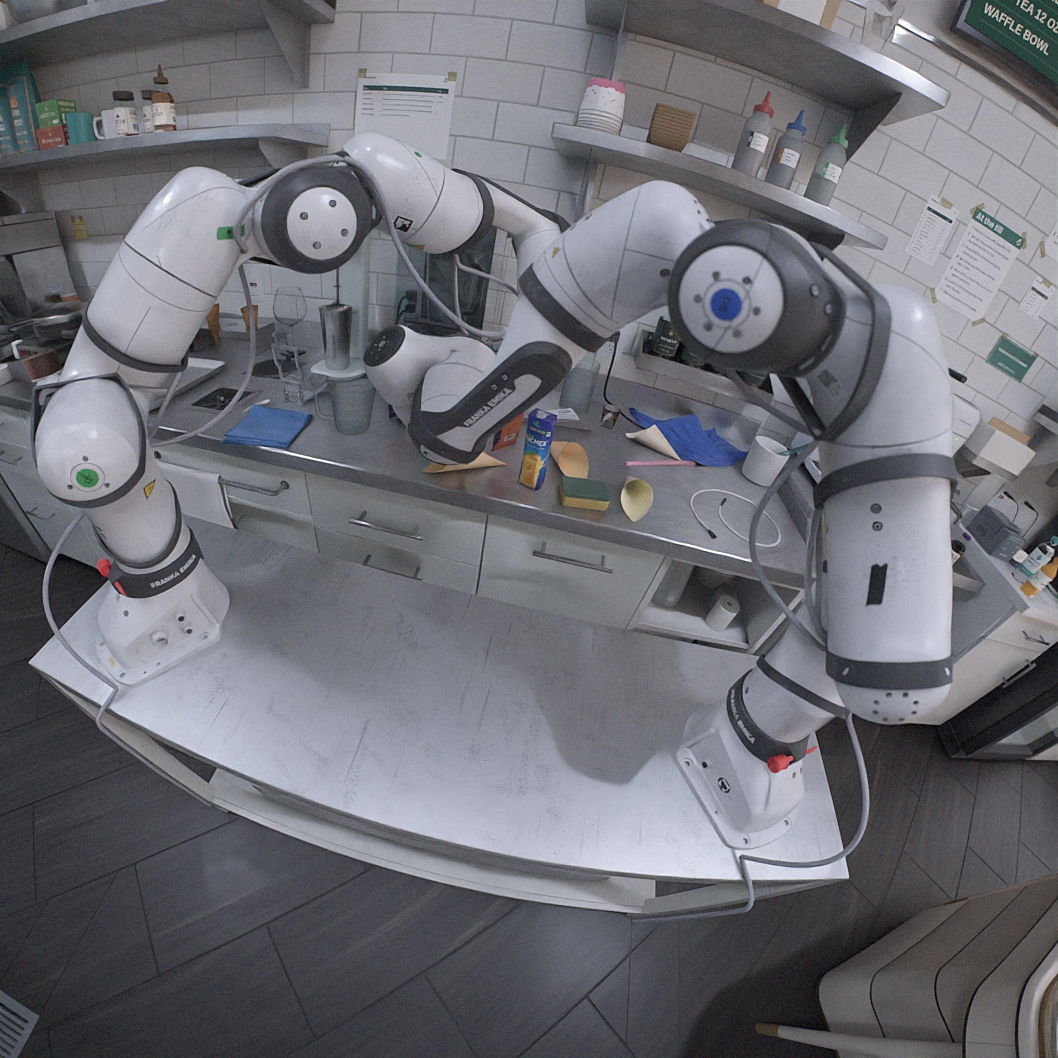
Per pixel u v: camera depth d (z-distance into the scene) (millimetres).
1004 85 523
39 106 646
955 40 504
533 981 810
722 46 615
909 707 257
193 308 332
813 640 383
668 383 1243
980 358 961
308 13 622
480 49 721
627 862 433
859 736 1526
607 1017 757
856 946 896
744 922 963
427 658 605
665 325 1056
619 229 292
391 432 933
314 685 532
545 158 887
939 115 617
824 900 1012
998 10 413
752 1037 720
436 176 395
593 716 583
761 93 700
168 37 651
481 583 993
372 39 708
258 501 928
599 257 311
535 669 627
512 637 664
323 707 512
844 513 300
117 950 617
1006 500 1237
